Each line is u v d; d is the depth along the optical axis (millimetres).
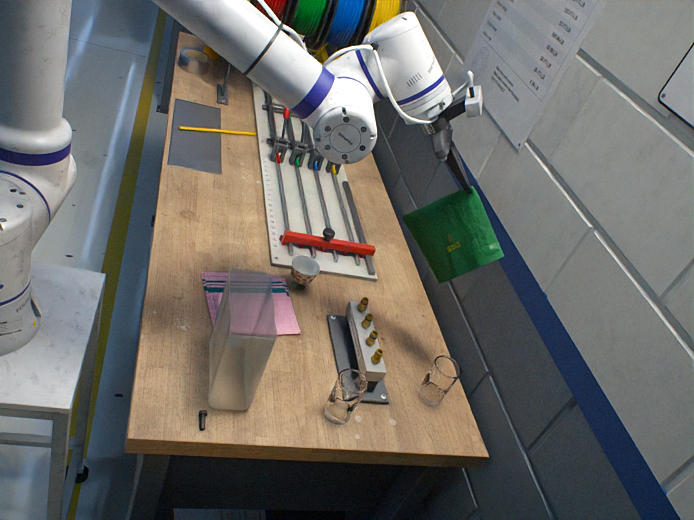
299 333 1299
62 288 1285
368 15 1899
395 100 1057
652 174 954
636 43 1029
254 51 865
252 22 855
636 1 1044
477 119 1501
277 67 881
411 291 1561
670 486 846
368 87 1022
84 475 1805
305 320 1345
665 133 942
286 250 1502
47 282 1284
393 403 1238
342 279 1505
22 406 1056
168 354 1147
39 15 952
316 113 924
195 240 1436
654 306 915
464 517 1297
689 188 885
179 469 1222
